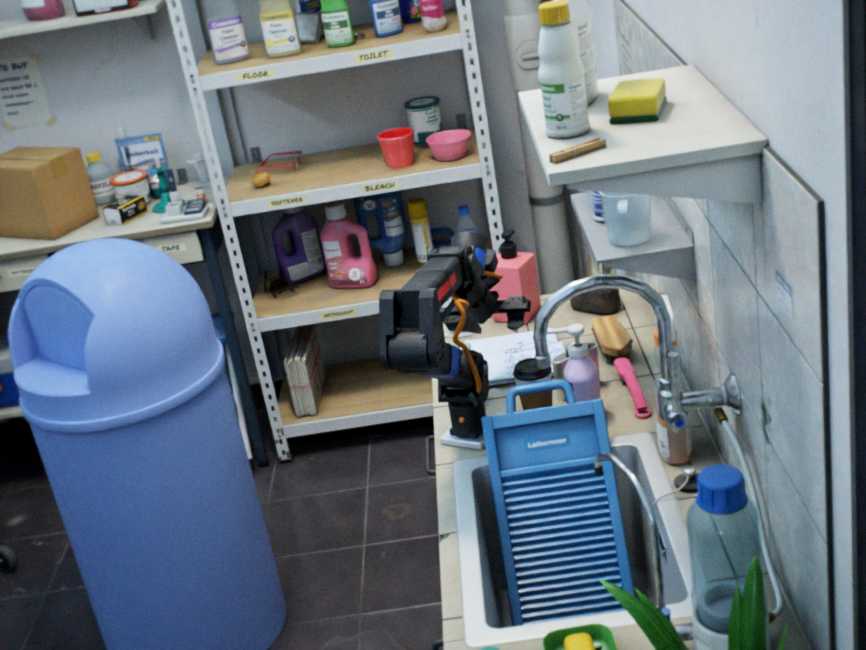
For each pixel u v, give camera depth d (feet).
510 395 6.395
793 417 4.481
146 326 8.330
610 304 7.821
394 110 12.264
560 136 4.690
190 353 8.605
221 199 11.362
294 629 9.865
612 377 7.075
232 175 12.053
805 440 4.354
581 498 6.307
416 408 12.156
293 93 12.165
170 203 11.371
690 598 5.151
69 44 11.906
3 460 13.422
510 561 6.274
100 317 8.231
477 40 11.995
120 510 8.693
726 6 4.646
